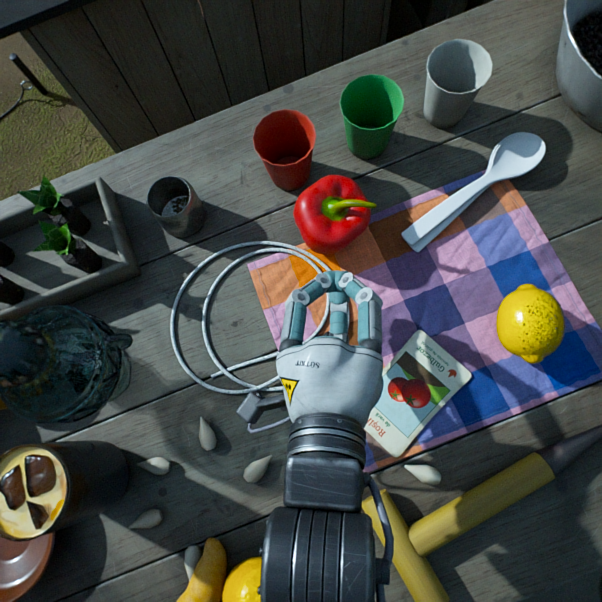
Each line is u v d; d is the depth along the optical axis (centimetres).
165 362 55.5
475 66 54.1
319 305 55.2
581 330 51.9
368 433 51.5
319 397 36.7
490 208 56.0
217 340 55.5
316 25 118.8
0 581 50.6
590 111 54.4
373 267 55.7
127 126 126.3
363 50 133.1
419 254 55.5
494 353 52.2
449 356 52.2
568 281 53.2
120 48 104.2
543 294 47.7
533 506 48.5
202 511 51.4
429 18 124.8
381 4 120.3
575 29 59.6
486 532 48.4
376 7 120.6
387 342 53.6
